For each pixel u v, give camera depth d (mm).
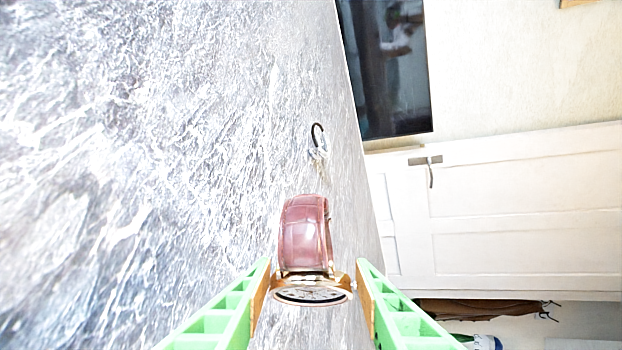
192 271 208
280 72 395
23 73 129
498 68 1350
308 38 533
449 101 1455
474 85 1401
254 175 302
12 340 117
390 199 1619
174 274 193
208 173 235
